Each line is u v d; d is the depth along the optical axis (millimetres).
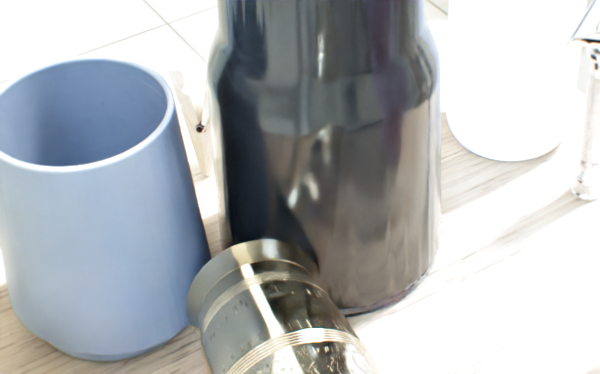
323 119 466
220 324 463
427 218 526
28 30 1557
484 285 545
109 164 451
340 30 448
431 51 489
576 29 526
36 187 454
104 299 485
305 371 419
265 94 468
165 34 1538
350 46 453
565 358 511
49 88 506
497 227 574
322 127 467
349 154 476
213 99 494
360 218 497
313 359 425
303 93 463
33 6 1601
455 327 526
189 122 590
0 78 1478
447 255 561
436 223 540
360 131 470
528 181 598
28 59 1507
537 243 564
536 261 555
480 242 566
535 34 554
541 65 566
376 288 525
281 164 482
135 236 474
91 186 453
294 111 466
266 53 459
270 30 452
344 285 519
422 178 507
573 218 576
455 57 585
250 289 467
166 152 470
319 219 495
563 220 575
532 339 519
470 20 562
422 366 511
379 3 447
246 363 435
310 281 479
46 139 517
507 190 593
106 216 463
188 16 1567
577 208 581
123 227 468
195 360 518
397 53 467
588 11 535
